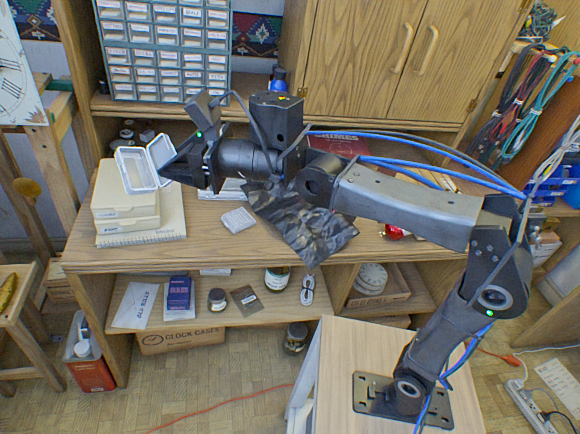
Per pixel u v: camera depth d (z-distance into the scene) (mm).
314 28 798
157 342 1226
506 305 391
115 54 848
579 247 1579
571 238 1577
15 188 763
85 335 1042
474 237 371
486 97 1349
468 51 893
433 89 953
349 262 870
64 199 836
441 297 1150
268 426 1159
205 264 791
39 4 928
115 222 759
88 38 839
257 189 934
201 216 877
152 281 1070
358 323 780
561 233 1624
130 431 1095
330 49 837
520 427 1261
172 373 1240
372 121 993
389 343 755
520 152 1127
